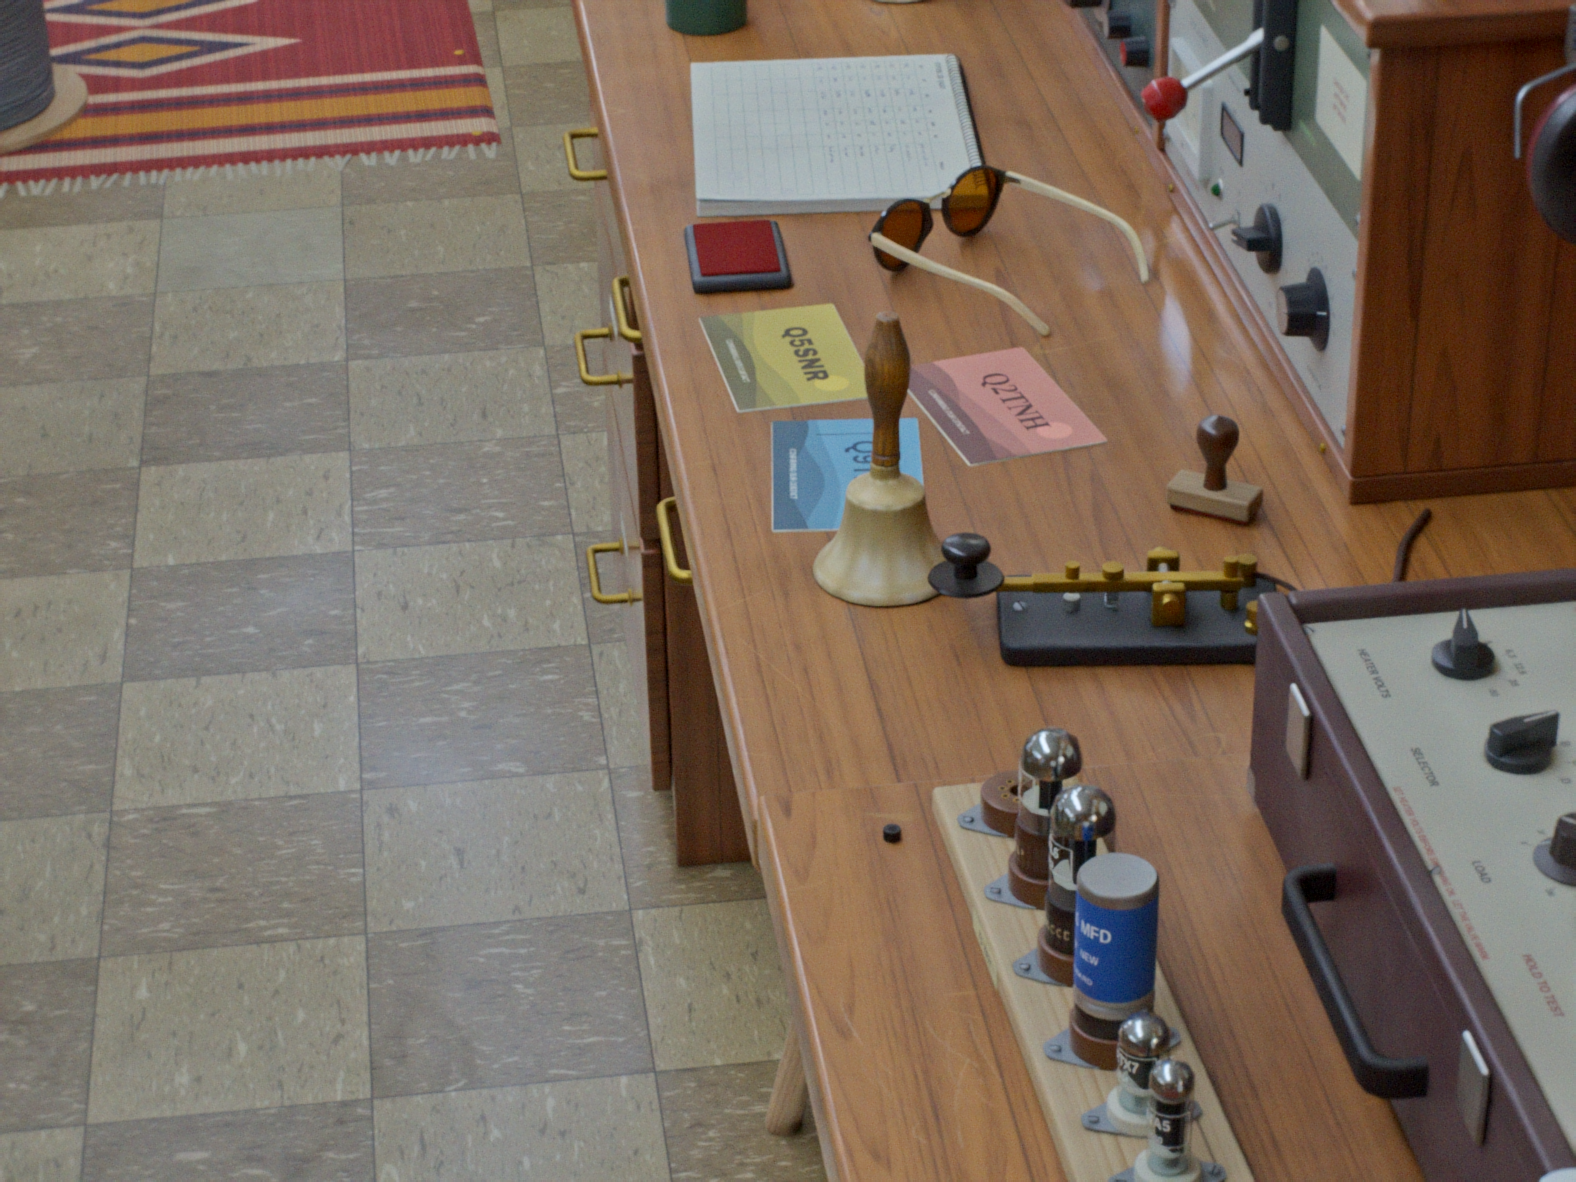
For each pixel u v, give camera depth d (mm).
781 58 2602
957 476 1994
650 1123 2652
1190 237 2290
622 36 2651
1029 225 2313
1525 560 1893
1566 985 1321
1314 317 1987
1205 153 2242
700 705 2880
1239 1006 1488
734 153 2409
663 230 2318
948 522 1945
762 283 2223
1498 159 1854
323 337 3925
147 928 2896
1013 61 2587
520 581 3412
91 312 3999
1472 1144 1296
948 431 2042
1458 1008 1300
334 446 3681
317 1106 2678
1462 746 1474
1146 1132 1383
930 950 1530
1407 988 1370
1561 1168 1206
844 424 2053
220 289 4048
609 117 2502
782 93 2510
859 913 1556
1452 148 1847
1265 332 2118
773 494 1976
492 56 4716
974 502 1965
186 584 3420
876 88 2514
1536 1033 1294
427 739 3154
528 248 4135
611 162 2432
